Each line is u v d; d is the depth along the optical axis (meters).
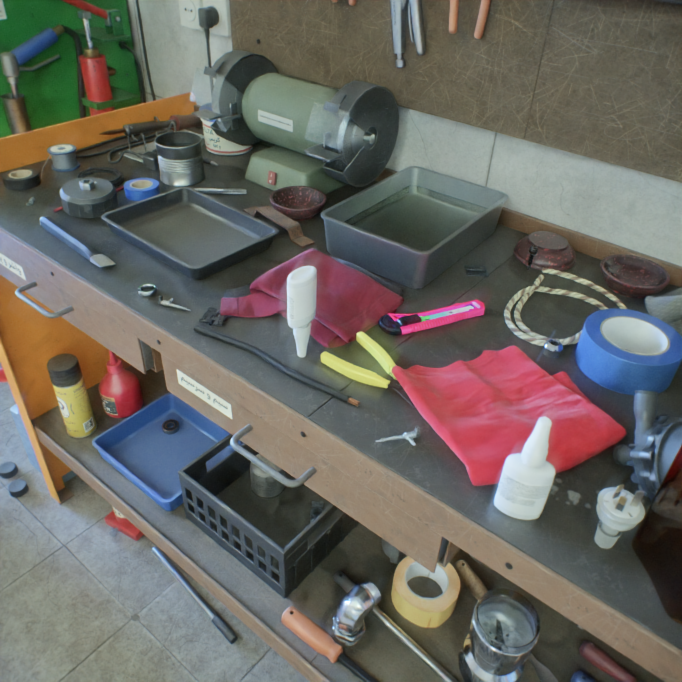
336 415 0.706
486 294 0.925
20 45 1.316
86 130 1.307
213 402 0.845
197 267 0.894
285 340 0.814
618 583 0.551
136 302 0.870
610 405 0.739
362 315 0.850
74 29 1.423
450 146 1.129
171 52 1.489
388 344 0.817
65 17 1.397
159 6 1.443
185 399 0.897
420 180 1.133
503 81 0.976
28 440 1.617
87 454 1.419
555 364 0.798
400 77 1.088
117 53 1.526
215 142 1.304
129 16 1.526
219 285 0.914
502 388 0.744
